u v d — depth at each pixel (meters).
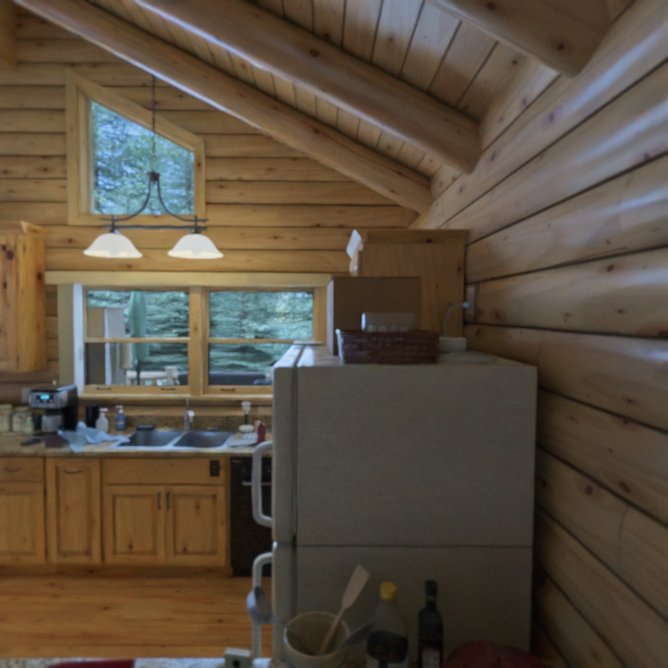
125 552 3.069
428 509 1.262
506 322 1.622
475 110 1.874
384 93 1.876
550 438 1.276
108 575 3.148
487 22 1.132
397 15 1.563
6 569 3.161
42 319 3.534
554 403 1.272
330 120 2.681
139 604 2.839
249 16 1.861
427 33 1.577
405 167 2.773
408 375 1.246
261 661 1.205
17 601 2.860
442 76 1.765
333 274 3.600
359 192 3.560
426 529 1.265
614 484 1.007
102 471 3.055
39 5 2.712
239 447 3.072
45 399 3.210
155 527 3.066
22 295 3.298
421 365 1.260
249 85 2.760
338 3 1.653
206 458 3.039
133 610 2.782
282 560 1.267
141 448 3.044
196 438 3.474
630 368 0.944
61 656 2.410
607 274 1.028
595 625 1.075
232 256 3.575
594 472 1.081
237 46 1.929
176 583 3.061
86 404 3.639
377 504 1.261
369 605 1.274
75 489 3.040
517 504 1.263
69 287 3.458
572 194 1.204
